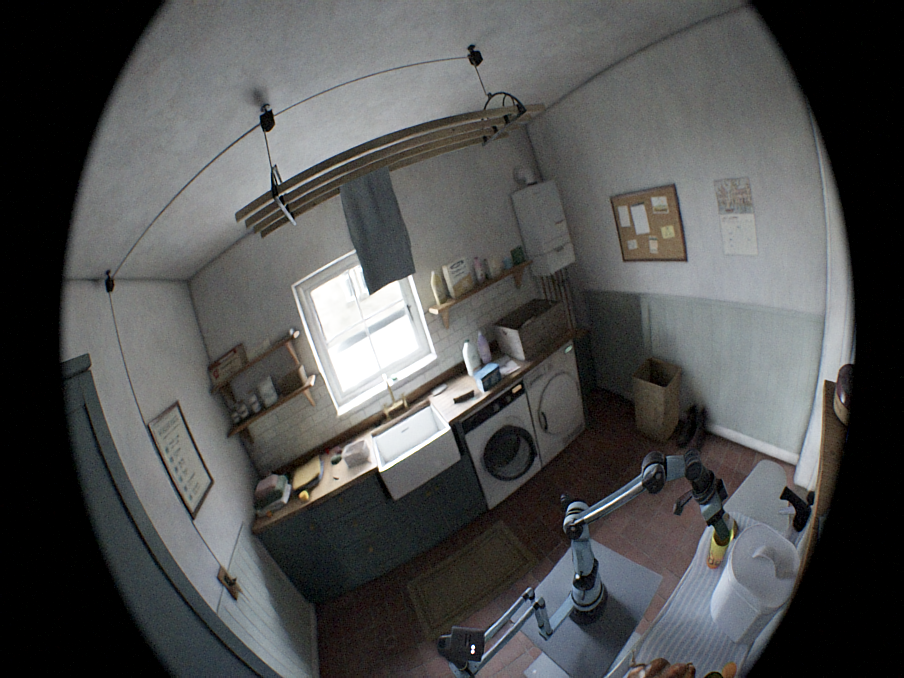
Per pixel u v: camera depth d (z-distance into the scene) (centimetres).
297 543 173.0
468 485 223.3
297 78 77.6
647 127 155.5
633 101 155.4
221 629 44.2
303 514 173.5
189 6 19.7
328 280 237.1
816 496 13.0
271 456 212.5
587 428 271.7
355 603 185.4
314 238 214.4
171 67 29.4
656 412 203.0
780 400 102.4
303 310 229.6
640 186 185.1
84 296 42.2
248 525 155.1
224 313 187.7
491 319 281.3
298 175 77.1
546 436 252.5
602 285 267.5
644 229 196.2
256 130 89.3
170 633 23.4
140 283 97.6
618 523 168.6
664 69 118.3
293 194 86.3
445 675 119.8
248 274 194.2
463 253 265.3
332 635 157.0
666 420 195.2
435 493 212.0
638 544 145.1
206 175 87.0
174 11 17.0
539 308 281.5
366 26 71.1
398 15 72.3
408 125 178.8
